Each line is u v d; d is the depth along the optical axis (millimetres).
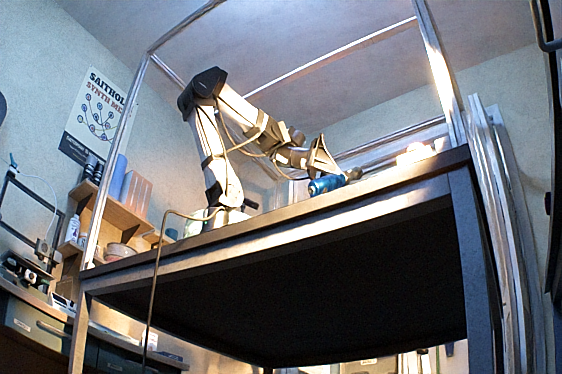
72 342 1044
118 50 2421
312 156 1081
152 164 2563
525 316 1460
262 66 2532
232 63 2520
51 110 1939
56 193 1874
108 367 1248
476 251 511
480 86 2250
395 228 750
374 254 844
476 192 640
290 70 2547
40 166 1812
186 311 1269
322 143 1112
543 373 1315
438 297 1070
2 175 1579
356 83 2594
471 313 477
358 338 1442
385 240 791
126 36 2331
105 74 2358
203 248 859
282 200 2906
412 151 718
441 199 592
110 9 2150
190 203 2785
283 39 2351
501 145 2004
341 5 2124
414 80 2519
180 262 885
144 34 2325
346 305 1120
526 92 2003
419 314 1200
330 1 2110
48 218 1793
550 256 837
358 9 2134
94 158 2025
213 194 968
